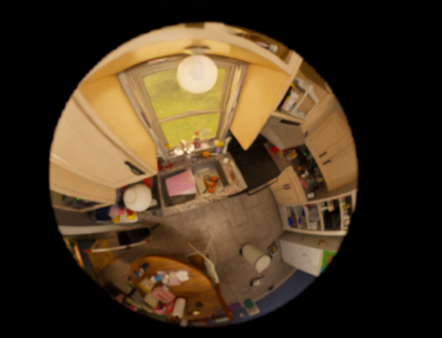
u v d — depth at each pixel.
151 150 0.535
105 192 0.380
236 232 1.431
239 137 0.673
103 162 0.235
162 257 0.670
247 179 0.911
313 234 0.595
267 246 1.247
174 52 0.114
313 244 0.432
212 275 0.609
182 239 1.365
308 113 0.330
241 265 1.114
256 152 1.075
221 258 1.211
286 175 1.217
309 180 0.870
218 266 1.133
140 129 0.401
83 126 0.078
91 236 0.934
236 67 0.266
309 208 0.804
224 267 1.118
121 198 0.664
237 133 0.677
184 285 0.508
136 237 0.933
